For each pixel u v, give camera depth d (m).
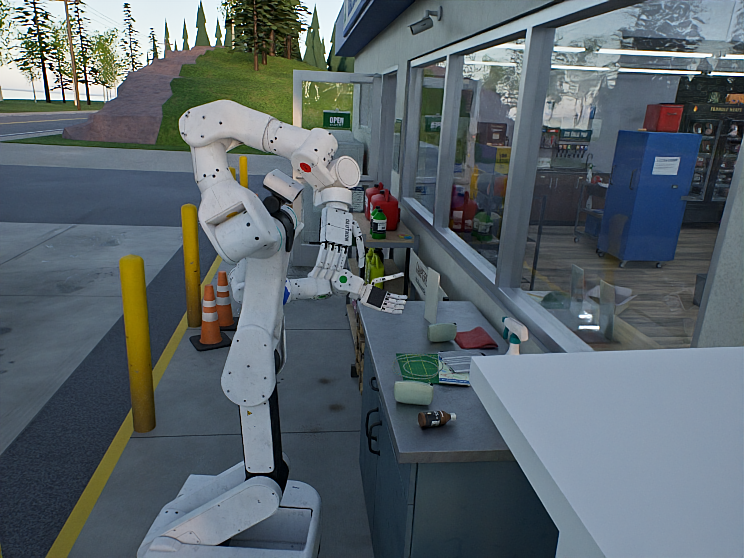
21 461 2.796
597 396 0.108
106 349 4.031
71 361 3.831
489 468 1.517
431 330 2.092
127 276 2.790
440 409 1.646
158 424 3.145
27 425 3.090
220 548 1.815
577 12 1.766
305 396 3.511
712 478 0.085
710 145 9.296
